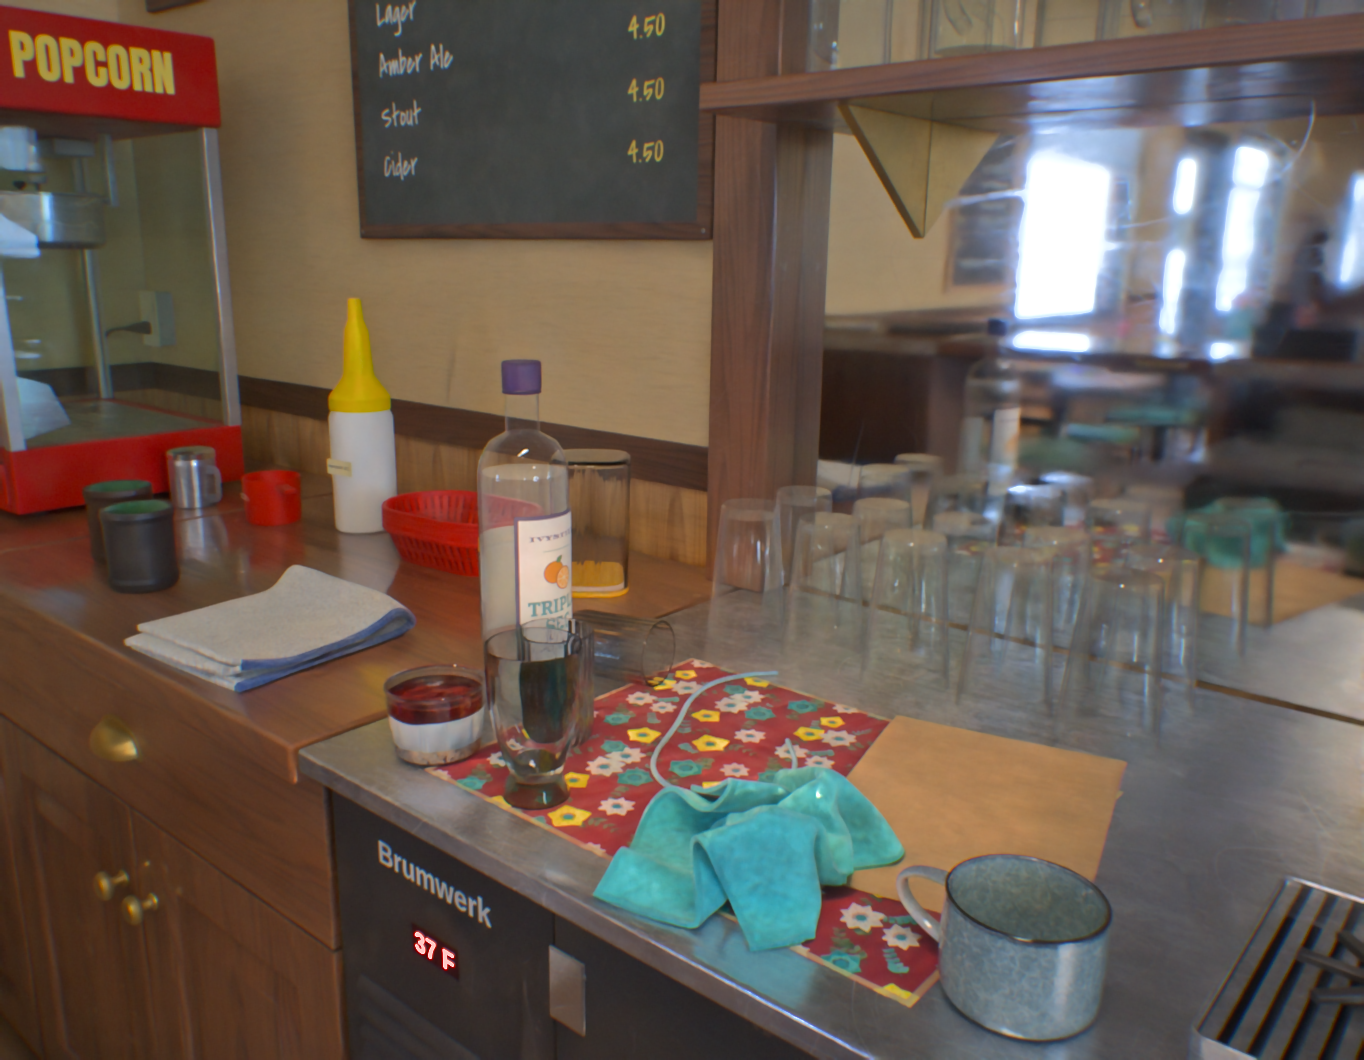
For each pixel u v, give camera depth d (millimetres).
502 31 1552
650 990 731
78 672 1309
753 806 767
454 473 1834
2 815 1608
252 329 2165
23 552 1521
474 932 865
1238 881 754
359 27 1754
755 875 696
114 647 1168
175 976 1286
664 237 1431
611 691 1063
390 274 1848
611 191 1475
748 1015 641
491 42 1570
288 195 2000
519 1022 847
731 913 710
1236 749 954
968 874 657
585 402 1605
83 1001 1526
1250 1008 586
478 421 1759
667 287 1466
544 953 810
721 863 685
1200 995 637
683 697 1051
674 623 1260
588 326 1573
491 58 1576
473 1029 891
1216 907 723
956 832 809
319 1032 1070
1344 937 628
